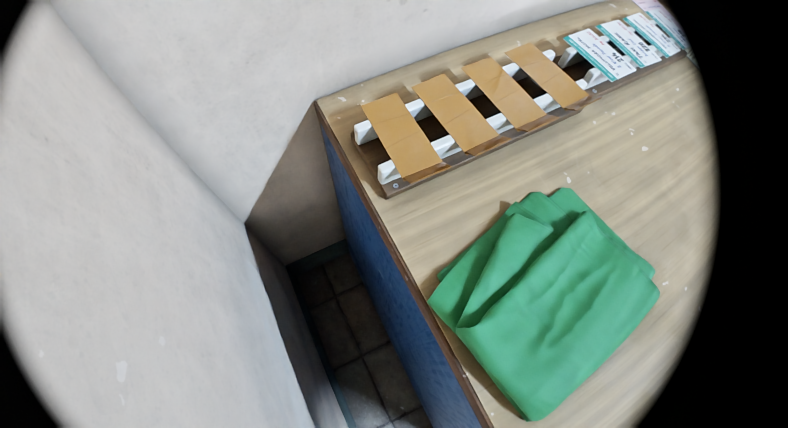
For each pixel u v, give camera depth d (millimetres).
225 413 252
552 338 275
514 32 492
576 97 371
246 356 359
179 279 285
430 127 402
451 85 391
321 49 391
